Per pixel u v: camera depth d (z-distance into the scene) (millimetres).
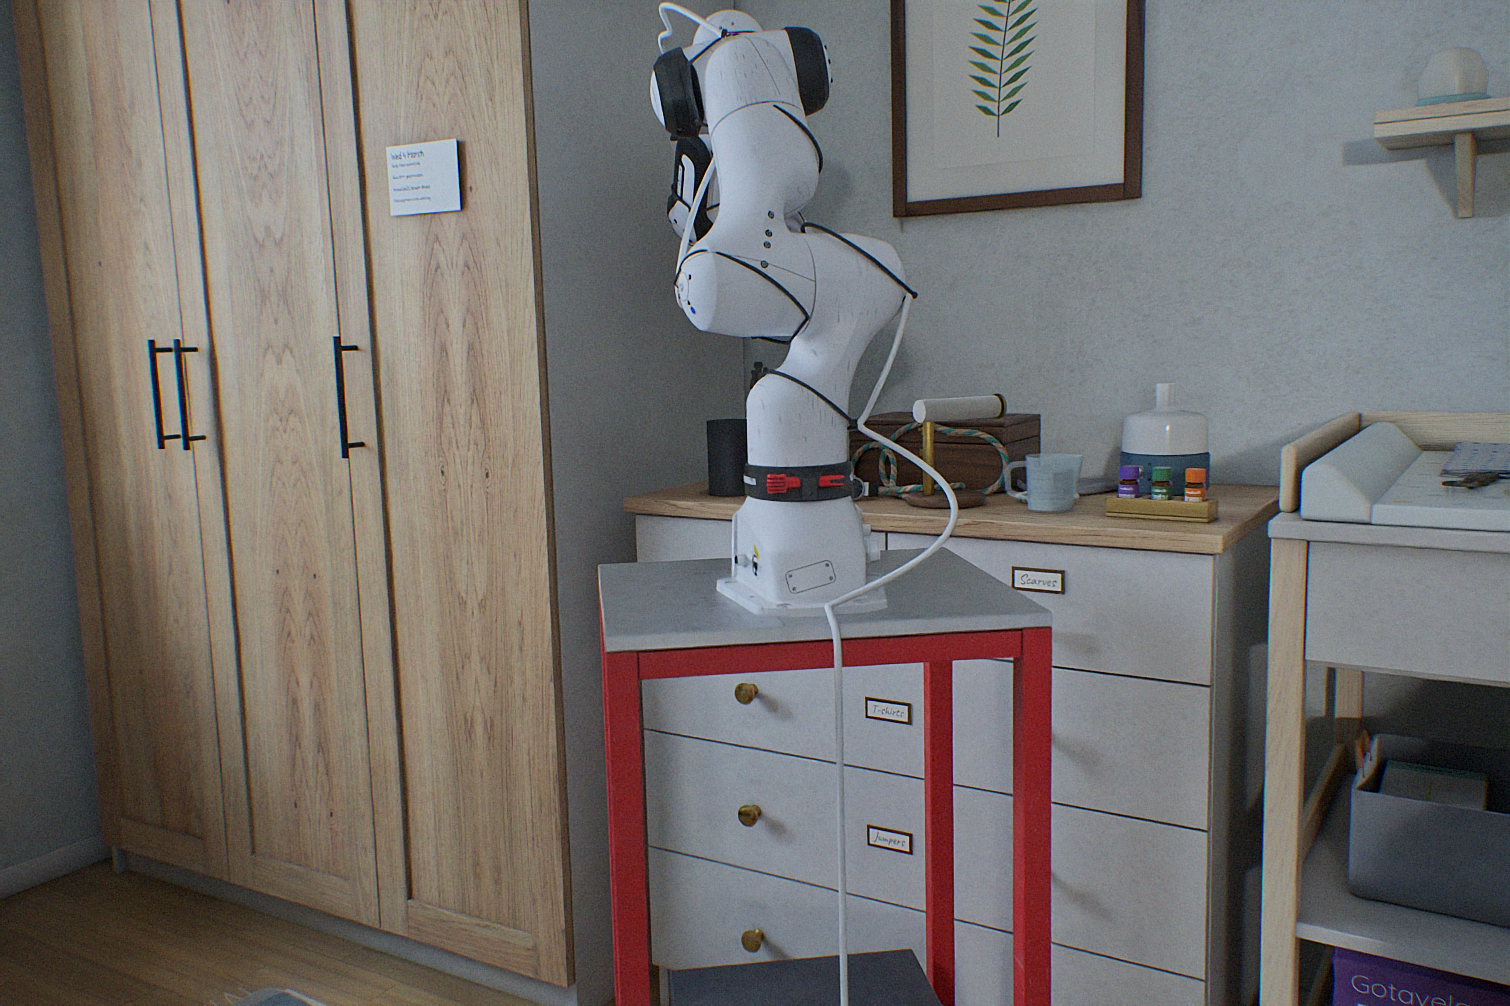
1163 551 1597
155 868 2720
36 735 2701
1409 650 1364
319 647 2303
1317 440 1556
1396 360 1869
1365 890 1516
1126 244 2046
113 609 2619
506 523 2026
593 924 2126
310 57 2100
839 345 1371
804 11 2285
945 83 2155
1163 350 2037
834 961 1630
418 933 2253
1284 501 1444
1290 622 1420
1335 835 1702
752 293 1326
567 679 2034
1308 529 1379
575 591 2039
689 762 2032
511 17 1874
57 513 2711
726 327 1350
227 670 2438
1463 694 1884
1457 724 1893
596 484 2069
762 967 1619
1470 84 1684
